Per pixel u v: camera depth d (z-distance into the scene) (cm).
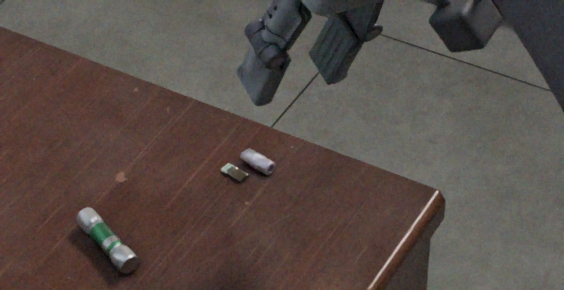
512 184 215.8
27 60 99.1
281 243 85.5
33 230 86.7
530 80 234.2
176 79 236.1
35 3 252.8
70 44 243.7
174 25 247.2
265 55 75.8
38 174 90.4
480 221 210.1
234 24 247.1
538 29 59.8
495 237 207.6
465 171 218.2
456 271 202.7
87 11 250.7
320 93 232.7
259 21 76.5
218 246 85.4
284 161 90.9
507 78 234.7
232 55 240.6
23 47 100.2
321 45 82.0
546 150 221.4
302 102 231.1
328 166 90.5
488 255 204.9
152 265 84.3
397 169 218.8
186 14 249.5
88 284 83.3
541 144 222.4
